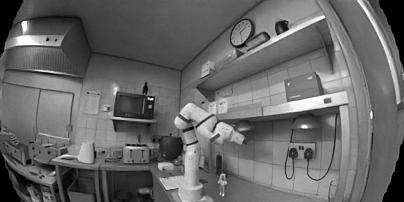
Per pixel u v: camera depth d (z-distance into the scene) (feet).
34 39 1.590
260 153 2.656
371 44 0.457
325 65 1.628
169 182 2.691
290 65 2.254
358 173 0.851
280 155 2.238
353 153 1.061
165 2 3.096
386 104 0.362
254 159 2.765
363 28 0.504
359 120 1.034
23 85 2.513
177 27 4.183
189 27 4.196
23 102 2.533
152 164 4.088
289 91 1.524
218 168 3.332
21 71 2.372
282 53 2.077
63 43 2.415
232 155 3.396
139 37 4.578
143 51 5.581
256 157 2.728
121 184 4.949
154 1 3.017
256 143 2.795
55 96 3.844
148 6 3.171
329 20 1.395
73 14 2.601
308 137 1.822
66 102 4.166
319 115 1.700
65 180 3.451
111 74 5.555
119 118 4.312
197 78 5.795
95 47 4.765
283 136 2.256
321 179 1.437
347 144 0.733
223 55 4.285
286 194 1.841
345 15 0.888
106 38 4.325
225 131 2.094
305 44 1.695
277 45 1.875
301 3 1.895
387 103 0.337
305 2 1.805
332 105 0.902
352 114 1.185
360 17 0.454
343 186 0.642
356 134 1.078
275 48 1.964
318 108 1.034
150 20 3.757
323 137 1.584
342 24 1.194
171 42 5.036
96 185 2.888
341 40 1.267
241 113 1.936
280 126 2.346
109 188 4.592
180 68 7.434
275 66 2.567
